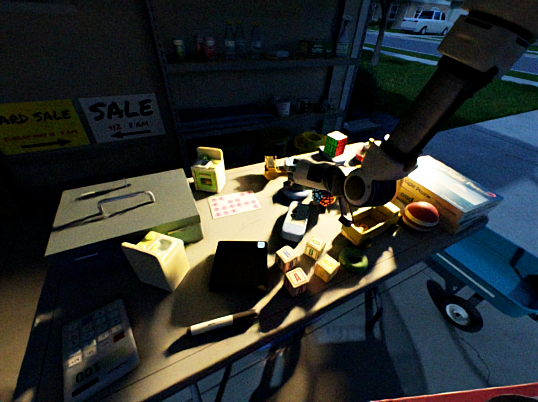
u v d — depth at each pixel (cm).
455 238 68.2
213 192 78.2
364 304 128.2
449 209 66.4
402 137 34.4
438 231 69.7
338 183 45.8
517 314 98.7
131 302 48.5
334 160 93.5
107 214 54.9
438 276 144.8
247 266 52.7
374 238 66.1
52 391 37.0
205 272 54.8
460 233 69.6
